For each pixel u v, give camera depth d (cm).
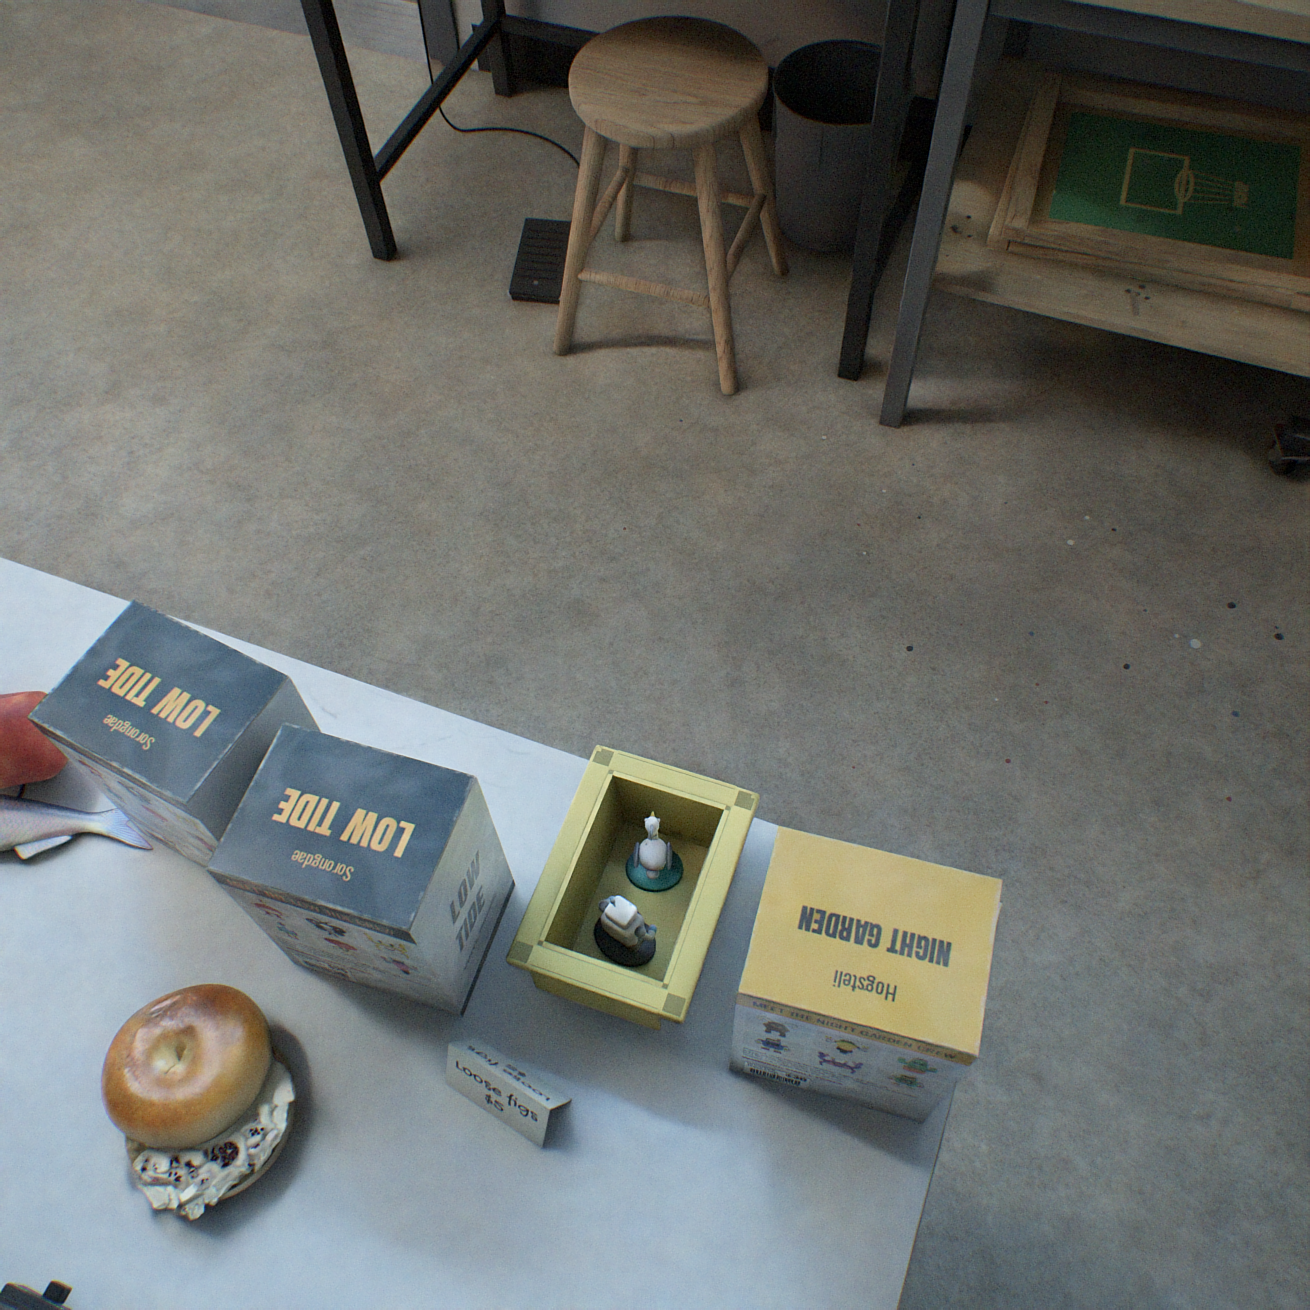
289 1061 72.4
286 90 250.7
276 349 211.3
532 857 78.7
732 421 199.0
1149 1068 143.5
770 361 205.7
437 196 231.3
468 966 71.7
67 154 242.0
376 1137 70.0
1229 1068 143.2
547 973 69.1
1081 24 134.9
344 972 72.7
